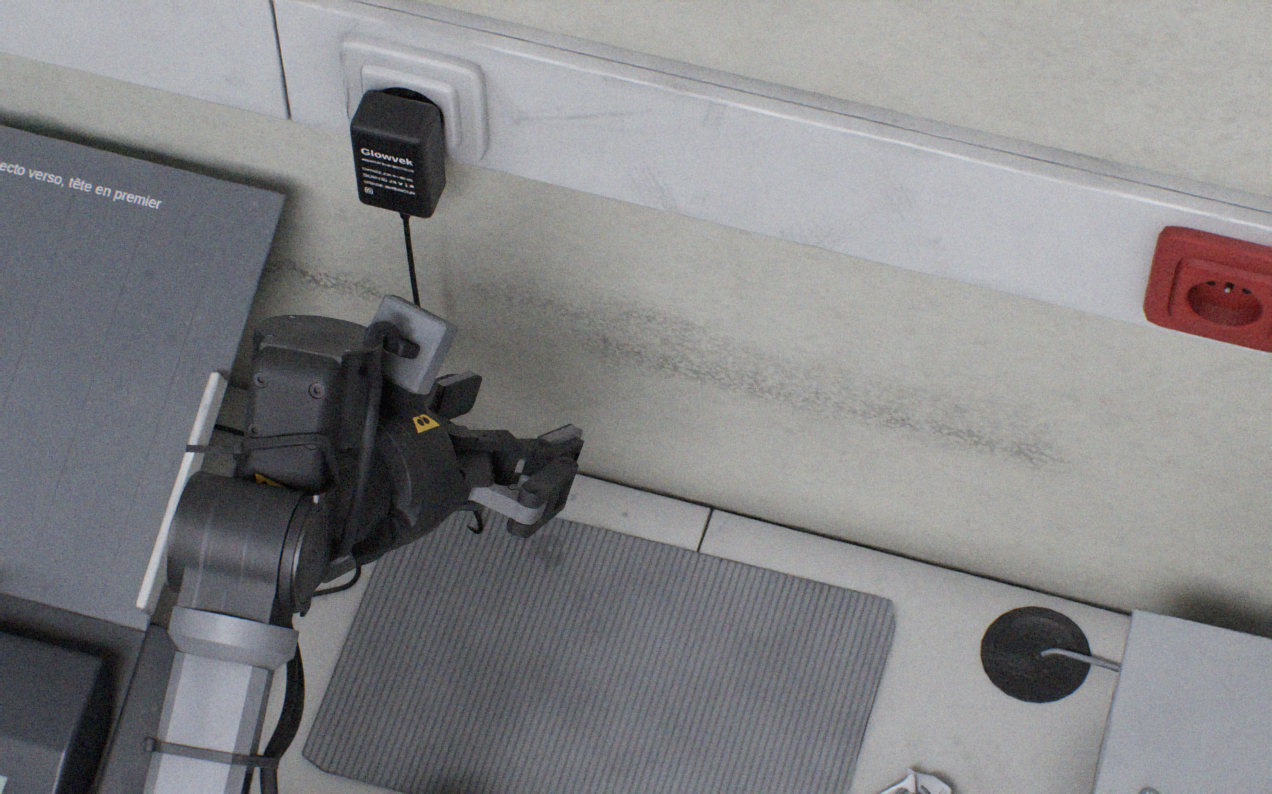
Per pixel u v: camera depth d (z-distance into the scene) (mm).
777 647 2055
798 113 1746
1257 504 1946
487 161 1859
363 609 2074
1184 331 1778
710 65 1763
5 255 1919
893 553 2115
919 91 1728
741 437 2056
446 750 2019
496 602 2076
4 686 1789
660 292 1952
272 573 1436
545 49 1772
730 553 2097
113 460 1882
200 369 1889
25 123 2010
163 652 1838
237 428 2154
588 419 2094
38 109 1993
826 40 1717
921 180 1754
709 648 2056
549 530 2104
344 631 2070
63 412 1892
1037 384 1913
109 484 1878
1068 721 2029
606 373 2043
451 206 1945
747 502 2118
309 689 2048
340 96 1851
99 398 1892
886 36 1699
